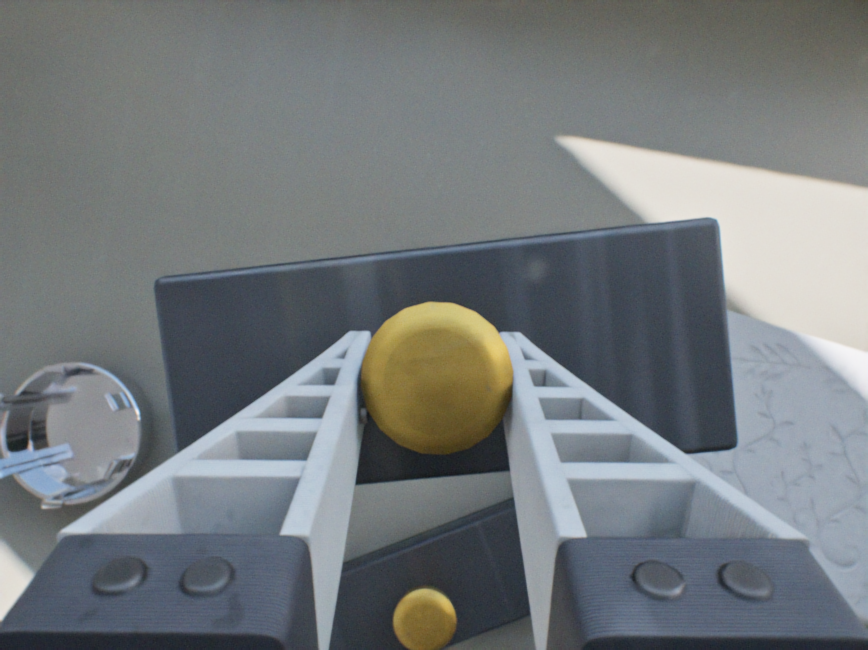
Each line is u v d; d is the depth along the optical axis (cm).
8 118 30.6
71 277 30.3
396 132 30.3
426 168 30.2
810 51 30.1
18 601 5.8
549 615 7.0
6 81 30.7
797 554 6.4
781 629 5.6
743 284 29.8
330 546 8.0
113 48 30.7
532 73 30.3
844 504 26.9
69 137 30.5
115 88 30.6
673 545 6.5
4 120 30.6
